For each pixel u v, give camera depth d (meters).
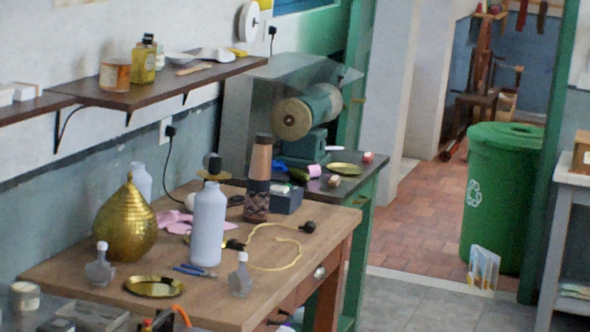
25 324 2.633
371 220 4.858
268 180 3.634
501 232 6.328
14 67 2.755
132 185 3.128
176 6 3.679
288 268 3.257
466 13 10.104
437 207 7.654
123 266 3.109
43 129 2.956
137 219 3.094
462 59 10.346
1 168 2.779
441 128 9.803
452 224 7.285
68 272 3.010
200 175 3.324
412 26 7.301
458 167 8.912
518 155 6.197
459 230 7.167
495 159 6.252
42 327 2.550
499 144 6.212
